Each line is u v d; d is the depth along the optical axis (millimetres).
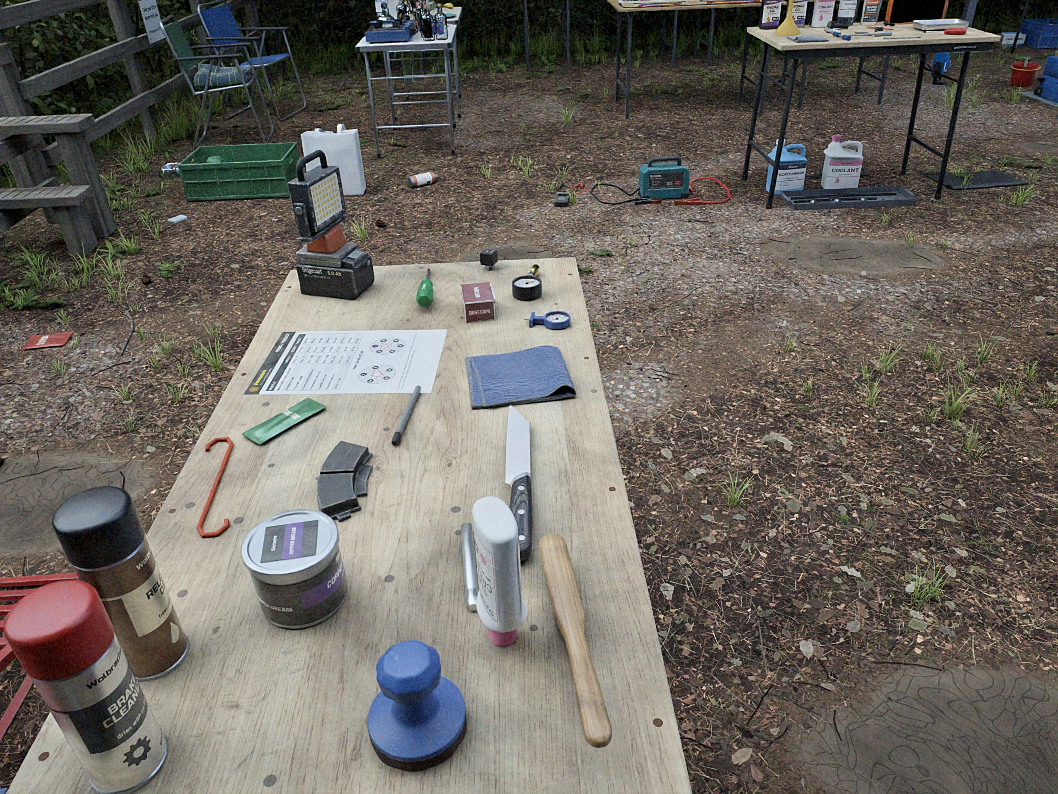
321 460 1086
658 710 739
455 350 1336
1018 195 4270
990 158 4846
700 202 4305
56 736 737
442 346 1348
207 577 904
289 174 4657
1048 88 6017
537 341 1354
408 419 1165
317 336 1394
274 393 1237
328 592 831
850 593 1925
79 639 597
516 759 702
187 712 754
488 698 756
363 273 1521
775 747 1590
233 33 6267
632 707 743
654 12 8633
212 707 758
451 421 1156
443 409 1184
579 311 1445
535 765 697
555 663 788
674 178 4344
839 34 3862
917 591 1893
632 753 704
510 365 1278
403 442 1116
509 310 1458
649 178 4331
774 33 4041
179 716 751
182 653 805
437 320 1433
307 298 1530
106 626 624
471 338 1371
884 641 1803
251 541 830
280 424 1146
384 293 1538
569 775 688
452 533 954
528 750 709
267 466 1079
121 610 734
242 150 4858
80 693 616
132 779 683
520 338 1365
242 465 1082
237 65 5283
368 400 1212
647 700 749
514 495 975
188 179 4565
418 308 1477
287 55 6319
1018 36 7590
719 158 5023
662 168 4320
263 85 7508
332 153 4505
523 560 903
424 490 1024
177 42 5319
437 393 1223
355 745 719
